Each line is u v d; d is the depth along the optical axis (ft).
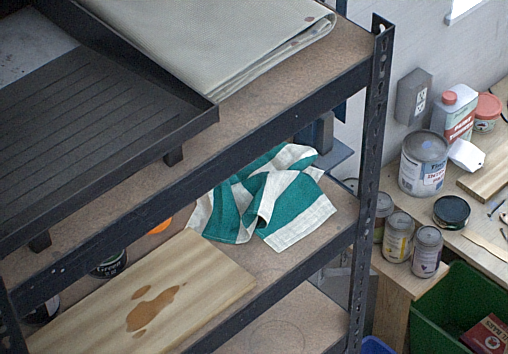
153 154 3.362
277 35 3.957
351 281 5.449
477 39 7.812
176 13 4.084
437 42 7.328
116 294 4.366
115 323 4.257
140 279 4.432
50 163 3.404
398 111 7.380
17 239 3.064
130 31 3.896
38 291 3.255
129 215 3.414
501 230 7.332
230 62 3.845
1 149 3.484
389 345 9.008
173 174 3.538
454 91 7.580
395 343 8.909
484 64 8.172
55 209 3.128
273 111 3.794
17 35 4.040
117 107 3.628
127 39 3.894
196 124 3.454
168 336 4.225
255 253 4.650
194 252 4.557
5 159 3.433
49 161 3.404
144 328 4.247
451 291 9.587
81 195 3.190
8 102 3.729
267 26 4.014
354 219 4.827
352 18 6.275
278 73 3.952
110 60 3.903
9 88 3.806
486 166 7.727
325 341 5.497
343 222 4.811
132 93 3.706
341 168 7.282
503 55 8.364
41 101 3.707
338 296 8.533
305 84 3.912
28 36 4.038
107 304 4.325
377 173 4.683
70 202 3.166
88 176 3.335
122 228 3.424
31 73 3.878
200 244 4.592
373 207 4.857
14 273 3.191
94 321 4.258
